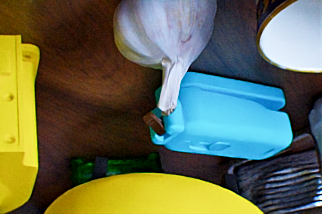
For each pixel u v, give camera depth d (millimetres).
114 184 184
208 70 467
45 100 480
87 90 474
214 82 469
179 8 333
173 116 446
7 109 373
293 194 621
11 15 375
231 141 470
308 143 630
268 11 297
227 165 643
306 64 348
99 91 477
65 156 586
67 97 480
